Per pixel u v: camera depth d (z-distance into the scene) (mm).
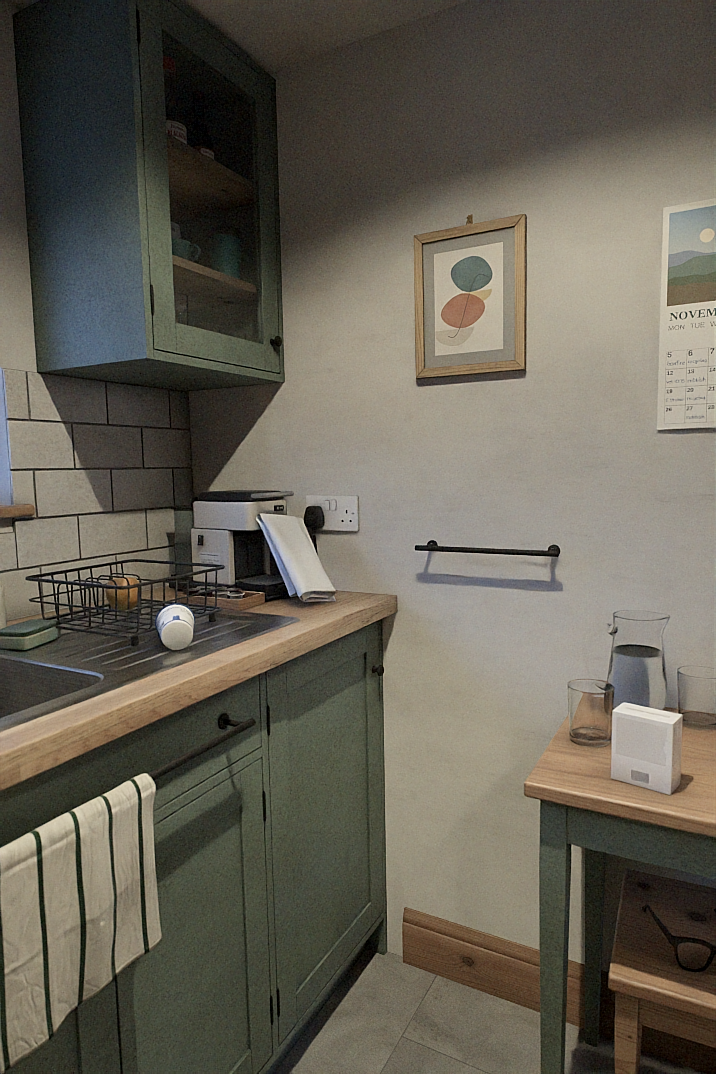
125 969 936
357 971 1626
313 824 1371
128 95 1225
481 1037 1432
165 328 1308
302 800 1331
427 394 1489
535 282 1354
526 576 1425
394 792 1635
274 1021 1262
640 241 1257
